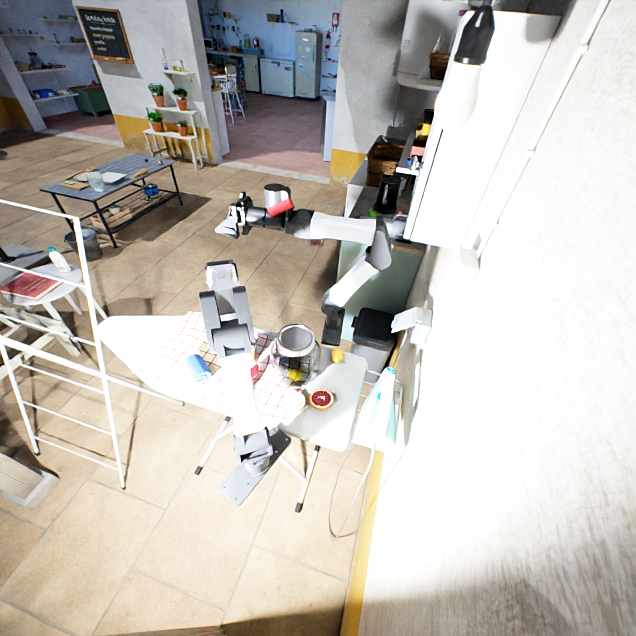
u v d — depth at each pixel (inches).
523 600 9.76
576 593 7.94
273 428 32.68
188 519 55.10
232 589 48.75
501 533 11.85
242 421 25.69
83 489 57.45
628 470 7.39
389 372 33.62
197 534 53.60
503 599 10.74
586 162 12.53
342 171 167.84
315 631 45.97
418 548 20.83
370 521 43.95
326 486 60.45
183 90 159.16
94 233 105.71
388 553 28.74
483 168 25.98
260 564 51.20
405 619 19.85
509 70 21.55
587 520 8.17
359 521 56.51
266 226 33.93
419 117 141.39
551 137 16.46
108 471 59.93
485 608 11.64
